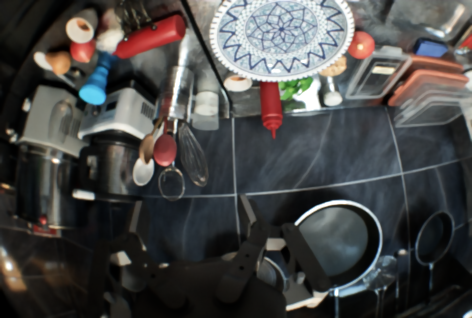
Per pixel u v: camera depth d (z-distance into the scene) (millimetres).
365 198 600
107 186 386
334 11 315
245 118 698
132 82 451
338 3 269
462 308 248
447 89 533
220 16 282
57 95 331
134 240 88
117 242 85
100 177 382
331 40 399
